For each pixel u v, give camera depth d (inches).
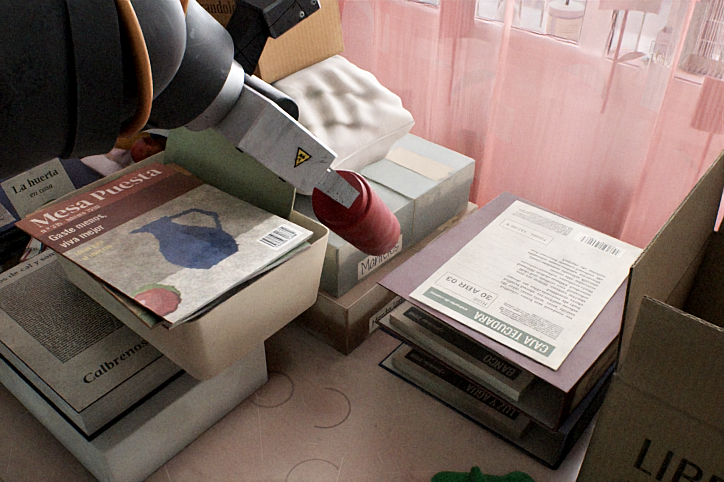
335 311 38.00
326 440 34.77
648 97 40.57
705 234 33.32
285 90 35.49
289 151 18.07
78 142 10.25
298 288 32.64
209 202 33.66
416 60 47.15
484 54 46.83
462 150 51.71
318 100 35.93
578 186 45.58
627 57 40.11
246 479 32.84
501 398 33.21
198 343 28.41
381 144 38.77
